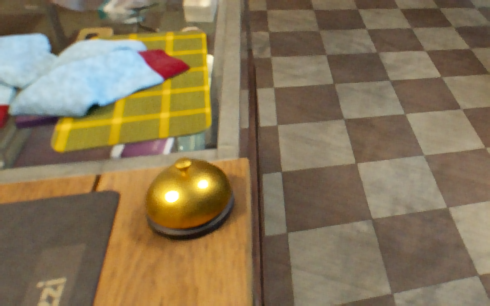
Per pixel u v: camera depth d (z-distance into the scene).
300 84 2.361
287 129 2.059
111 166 0.536
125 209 0.479
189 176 0.460
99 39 0.735
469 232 1.703
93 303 0.396
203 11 1.327
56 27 1.462
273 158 1.898
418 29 3.050
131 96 0.627
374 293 1.457
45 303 0.389
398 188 1.843
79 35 1.147
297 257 1.530
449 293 1.489
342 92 2.347
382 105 2.296
